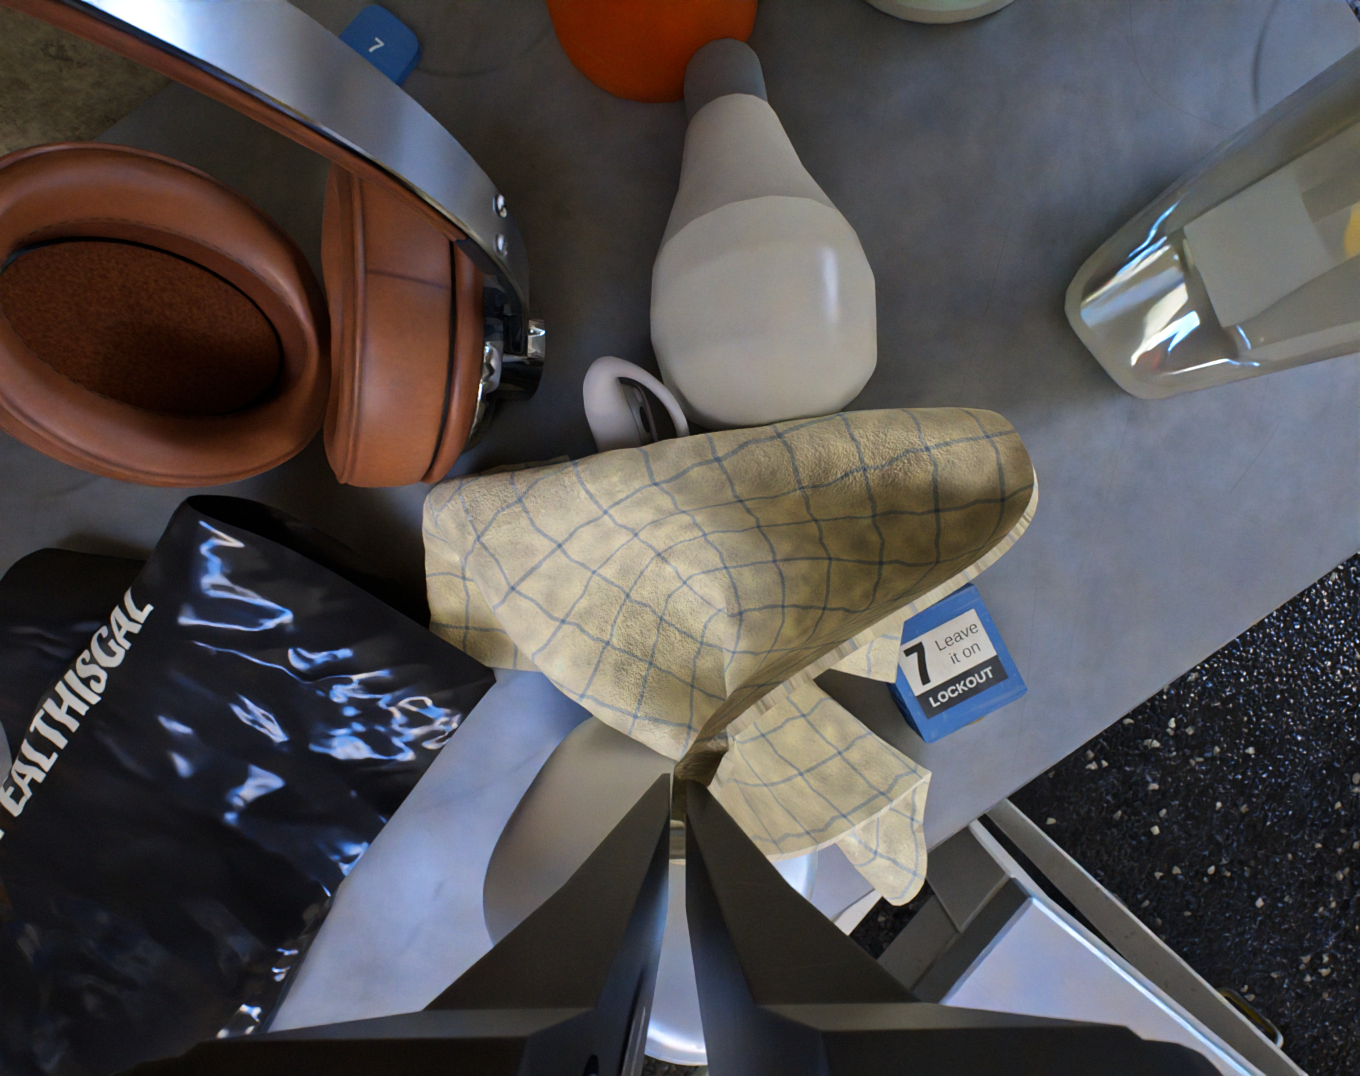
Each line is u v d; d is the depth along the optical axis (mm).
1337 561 229
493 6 218
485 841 229
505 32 218
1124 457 227
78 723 199
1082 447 226
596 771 191
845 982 64
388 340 142
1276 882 1144
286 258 192
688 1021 153
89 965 202
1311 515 228
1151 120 222
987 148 222
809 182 174
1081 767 1131
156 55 66
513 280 127
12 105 199
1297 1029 1156
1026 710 230
